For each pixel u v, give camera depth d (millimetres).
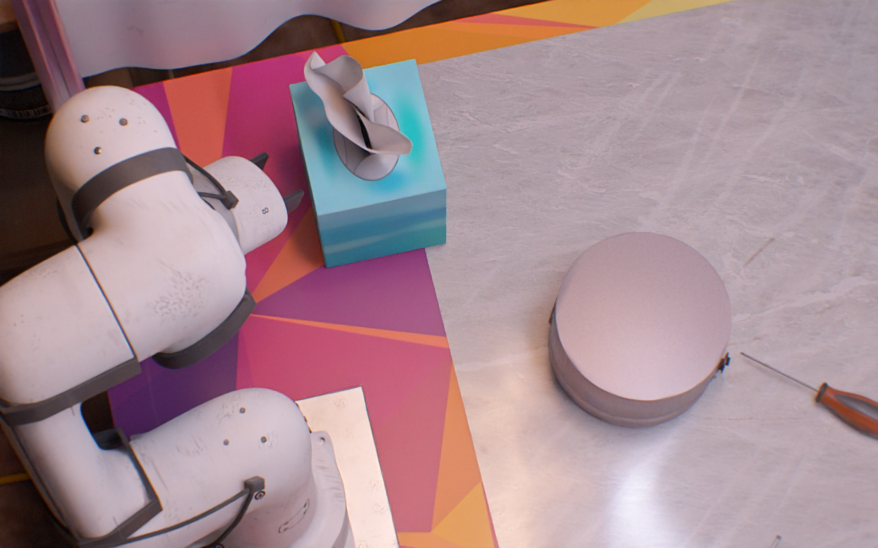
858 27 1782
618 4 1791
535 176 1732
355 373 1673
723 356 1676
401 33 1780
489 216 1719
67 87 1665
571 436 1653
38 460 1233
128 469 1338
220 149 1742
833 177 1732
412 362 1676
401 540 1624
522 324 1686
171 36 1713
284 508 1416
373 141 1591
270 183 1518
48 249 2273
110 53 1741
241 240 1485
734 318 1688
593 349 1594
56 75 1655
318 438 1632
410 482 1641
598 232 1714
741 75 1766
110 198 1202
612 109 1754
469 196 1726
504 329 1685
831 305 1692
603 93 1759
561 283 1614
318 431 1634
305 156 1606
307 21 2578
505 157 1738
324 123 1615
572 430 1655
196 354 1415
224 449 1342
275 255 1708
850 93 1760
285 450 1354
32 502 2361
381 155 1603
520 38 1779
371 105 1555
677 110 1754
